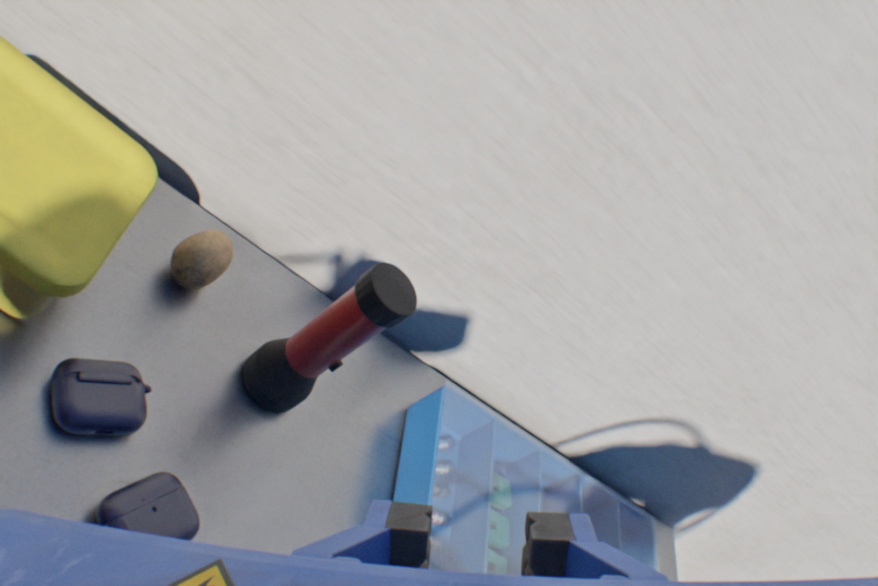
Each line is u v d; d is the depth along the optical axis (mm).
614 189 565
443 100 524
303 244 636
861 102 484
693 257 605
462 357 723
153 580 101
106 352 464
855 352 669
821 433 766
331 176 582
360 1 475
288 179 587
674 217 578
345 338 486
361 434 600
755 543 958
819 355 676
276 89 529
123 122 559
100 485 415
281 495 512
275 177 587
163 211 560
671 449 805
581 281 637
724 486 854
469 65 503
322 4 478
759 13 450
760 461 811
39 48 513
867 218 556
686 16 459
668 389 730
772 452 797
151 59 516
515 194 578
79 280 382
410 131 546
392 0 473
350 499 556
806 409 737
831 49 460
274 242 638
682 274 620
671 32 469
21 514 116
